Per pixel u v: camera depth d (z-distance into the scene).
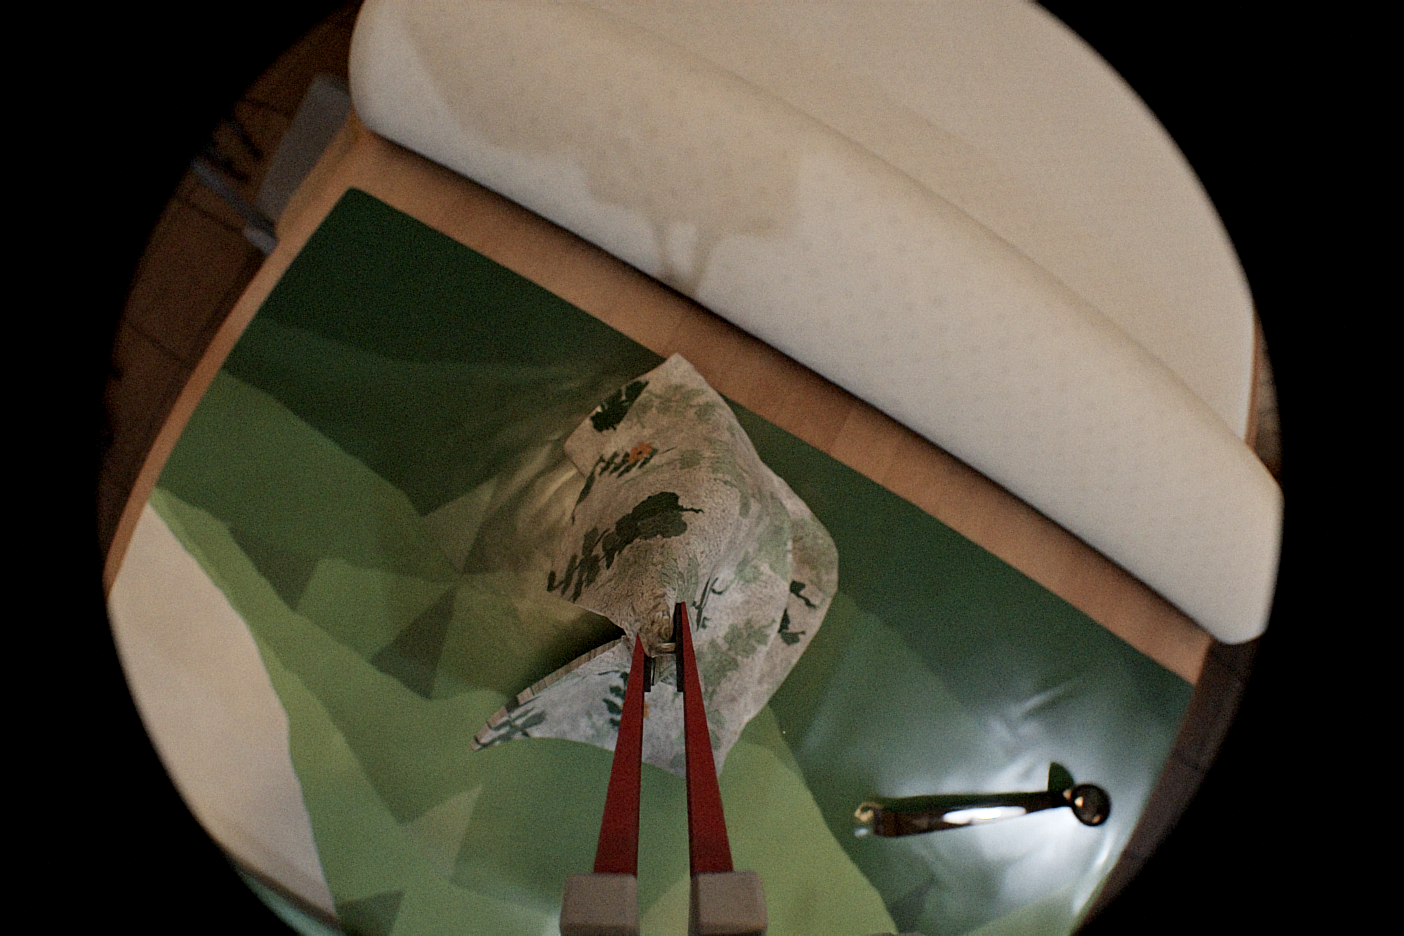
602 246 0.297
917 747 0.315
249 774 0.260
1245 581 0.277
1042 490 0.297
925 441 0.337
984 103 0.377
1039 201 0.373
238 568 0.272
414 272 0.303
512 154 0.260
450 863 0.268
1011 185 0.371
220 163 0.904
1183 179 0.411
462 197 0.312
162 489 0.269
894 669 0.318
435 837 0.267
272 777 0.261
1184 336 0.383
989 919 0.310
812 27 0.362
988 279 0.241
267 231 0.572
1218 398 0.383
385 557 0.285
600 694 0.273
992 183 0.368
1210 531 0.268
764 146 0.233
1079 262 0.373
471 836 0.272
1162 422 0.250
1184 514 0.268
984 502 0.339
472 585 0.290
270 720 0.263
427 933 0.265
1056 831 0.323
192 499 0.272
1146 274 0.383
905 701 0.317
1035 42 0.399
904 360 0.269
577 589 0.223
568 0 0.235
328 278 0.295
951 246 0.239
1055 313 0.244
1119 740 0.336
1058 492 0.293
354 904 0.260
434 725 0.279
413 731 0.277
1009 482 0.308
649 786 0.292
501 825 0.277
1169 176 0.407
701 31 0.348
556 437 0.305
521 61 0.229
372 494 0.287
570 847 0.281
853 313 0.261
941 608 0.326
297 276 0.293
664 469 0.245
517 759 0.283
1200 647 0.356
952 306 0.246
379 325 0.297
